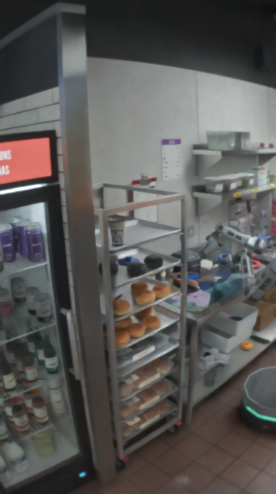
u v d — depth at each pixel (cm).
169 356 279.8
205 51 269.6
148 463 204.9
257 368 293.1
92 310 153.4
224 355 274.7
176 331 312.1
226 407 250.9
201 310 216.3
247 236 270.5
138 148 244.6
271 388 228.5
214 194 274.2
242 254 225.6
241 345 288.3
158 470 198.2
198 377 254.3
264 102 340.5
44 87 134.0
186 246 188.9
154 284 208.3
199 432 228.8
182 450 213.7
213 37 273.1
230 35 287.6
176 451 213.3
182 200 182.0
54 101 130.8
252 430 222.9
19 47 143.7
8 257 148.9
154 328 191.2
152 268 185.9
